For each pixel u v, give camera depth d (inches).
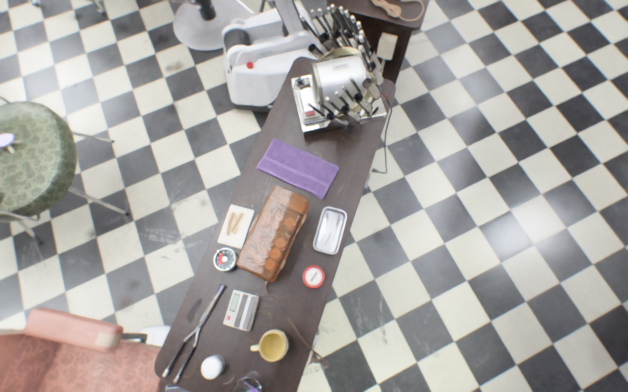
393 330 70.53
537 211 78.45
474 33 96.05
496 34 95.79
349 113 45.24
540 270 74.03
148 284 74.55
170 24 99.19
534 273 73.84
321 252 46.97
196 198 81.04
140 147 85.88
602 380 66.81
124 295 73.87
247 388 40.23
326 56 51.51
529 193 79.94
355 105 50.82
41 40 98.07
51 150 62.13
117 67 94.36
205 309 44.22
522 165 82.35
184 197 81.18
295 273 46.08
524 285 73.04
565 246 75.66
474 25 97.01
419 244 76.40
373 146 52.25
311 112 49.91
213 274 46.23
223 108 89.29
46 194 60.25
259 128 87.09
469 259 75.09
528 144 84.19
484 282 73.40
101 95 91.35
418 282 73.65
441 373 67.73
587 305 71.47
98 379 49.18
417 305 72.08
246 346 43.16
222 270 44.64
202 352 43.02
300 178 50.25
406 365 68.32
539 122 86.19
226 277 46.07
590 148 83.52
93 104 90.44
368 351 69.30
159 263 76.04
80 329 43.81
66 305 73.39
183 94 90.98
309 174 50.45
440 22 97.61
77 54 96.13
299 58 58.09
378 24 63.71
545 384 66.76
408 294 72.86
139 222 79.31
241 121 87.87
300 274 46.02
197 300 45.14
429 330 70.41
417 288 73.24
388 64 72.61
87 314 72.69
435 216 78.50
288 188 50.21
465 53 93.79
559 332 69.83
